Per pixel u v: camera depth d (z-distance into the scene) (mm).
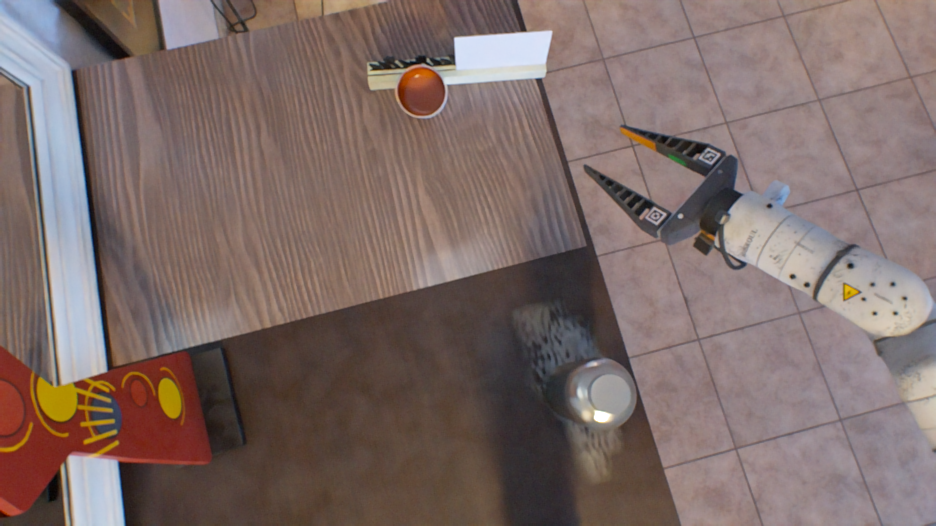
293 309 914
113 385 673
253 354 900
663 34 2096
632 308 1877
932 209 1956
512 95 997
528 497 856
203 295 919
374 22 1027
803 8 2121
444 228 945
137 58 1009
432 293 922
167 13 1580
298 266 930
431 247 938
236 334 905
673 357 1844
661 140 776
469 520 849
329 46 1016
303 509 851
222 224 944
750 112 2030
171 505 852
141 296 918
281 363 897
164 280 924
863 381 1830
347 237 941
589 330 911
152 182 960
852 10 2120
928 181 1977
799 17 2113
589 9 2117
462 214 950
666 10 2118
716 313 1875
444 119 987
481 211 951
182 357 855
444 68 981
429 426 878
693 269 1907
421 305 918
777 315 1875
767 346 1853
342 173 965
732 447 1785
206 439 847
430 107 987
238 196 955
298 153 972
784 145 2004
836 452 1783
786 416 1806
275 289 921
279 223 945
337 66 1008
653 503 855
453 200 955
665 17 2111
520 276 929
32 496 511
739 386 1825
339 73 1005
